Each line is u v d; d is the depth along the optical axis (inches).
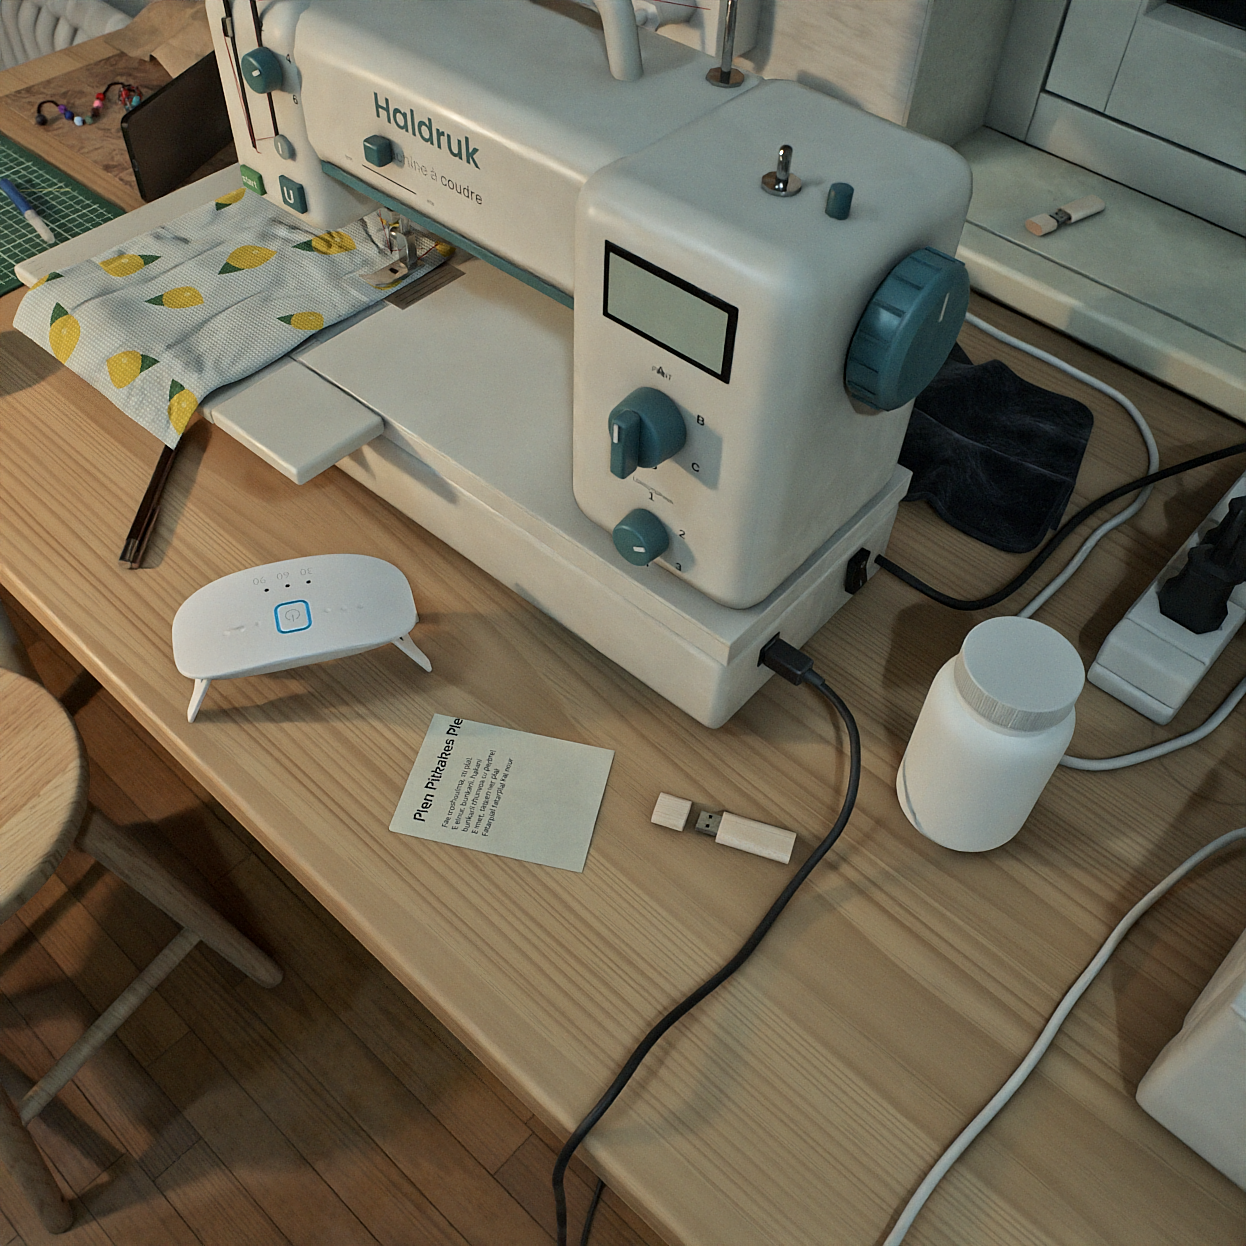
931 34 34.62
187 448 31.22
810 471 21.53
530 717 26.14
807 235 18.38
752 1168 20.29
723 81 21.43
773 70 38.67
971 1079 21.40
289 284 30.09
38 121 41.23
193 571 28.49
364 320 29.33
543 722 26.06
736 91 21.45
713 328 18.98
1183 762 25.99
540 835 24.25
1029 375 34.49
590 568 24.99
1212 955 23.10
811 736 26.09
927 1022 22.05
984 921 23.40
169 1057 50.62
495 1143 48.90
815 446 21.06
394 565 28.85
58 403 32.19
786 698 26.72
